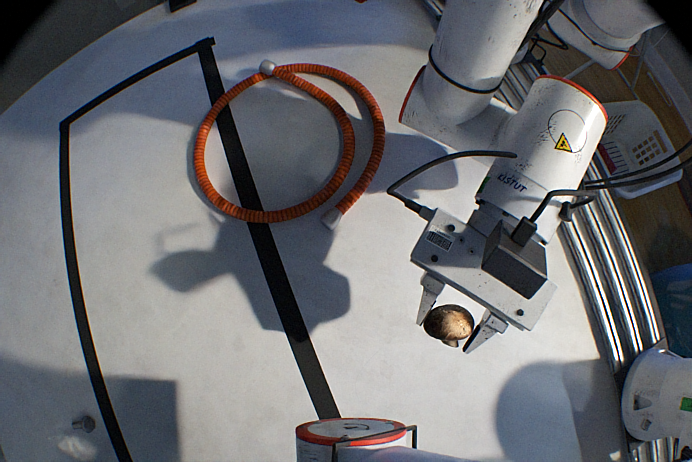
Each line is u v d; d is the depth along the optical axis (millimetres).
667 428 358
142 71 535
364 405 475
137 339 482
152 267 494
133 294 489
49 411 468
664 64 1305
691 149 1360
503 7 200
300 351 482
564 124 245
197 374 478
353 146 498
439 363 481
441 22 260
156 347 481
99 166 513
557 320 487
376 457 218
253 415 473
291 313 487
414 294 490
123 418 470
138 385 475
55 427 465
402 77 528
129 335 483
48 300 488
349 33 540
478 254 305
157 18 554
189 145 514
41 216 504
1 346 478
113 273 493
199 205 503
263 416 473
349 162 494
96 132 521
